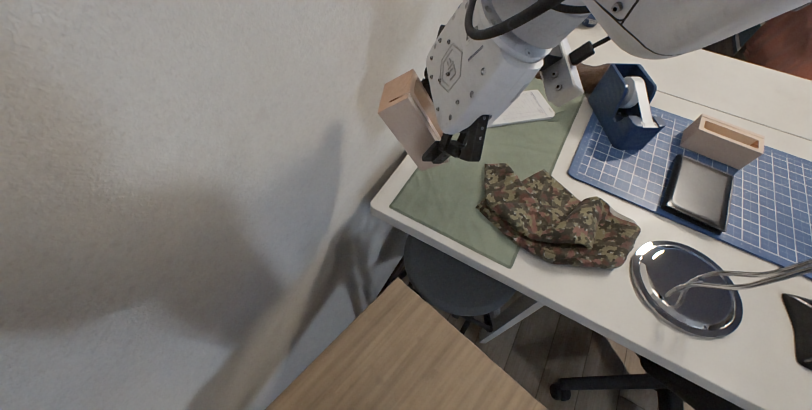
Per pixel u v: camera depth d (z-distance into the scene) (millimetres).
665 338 407
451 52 286
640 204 515
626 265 460
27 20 132
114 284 221
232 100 236
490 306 717
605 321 416
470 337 1118
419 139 368
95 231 193
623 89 557
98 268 206
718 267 458
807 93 700
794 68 1201
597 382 954
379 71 407
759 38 1518
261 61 242
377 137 497
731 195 515
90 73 157
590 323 422
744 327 418
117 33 159
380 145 522
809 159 589
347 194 497
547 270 452
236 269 335
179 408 361
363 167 503
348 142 422
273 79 261
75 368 224
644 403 1028
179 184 229
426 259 773
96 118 168
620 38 134
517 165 555
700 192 514
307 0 254
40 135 152
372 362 377
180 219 244
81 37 148
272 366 554
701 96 681
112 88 168
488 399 361
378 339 392
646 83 575
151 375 296
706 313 415
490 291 734
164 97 193
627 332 409
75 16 143
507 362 1079
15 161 148
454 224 486
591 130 606
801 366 394
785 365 394
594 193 529
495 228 485
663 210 510
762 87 706
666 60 751
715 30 98
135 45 168
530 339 1122
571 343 1120
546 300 436
